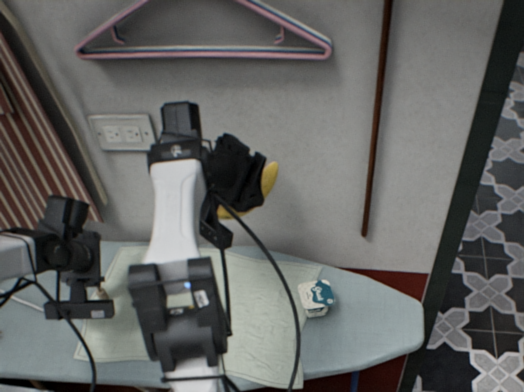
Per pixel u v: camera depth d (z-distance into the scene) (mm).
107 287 1079
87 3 710
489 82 795
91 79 826
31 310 1050
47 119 850
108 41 766
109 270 1096
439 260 1169
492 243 2358
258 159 808
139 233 1154
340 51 773
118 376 977
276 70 807
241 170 803
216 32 753
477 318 2148
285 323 1039
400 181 991
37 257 740
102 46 773
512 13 695
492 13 701
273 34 754
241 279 1093
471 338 2099
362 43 760
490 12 700
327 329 1035
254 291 1078
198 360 633
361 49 768
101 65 803
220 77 821
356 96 840
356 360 1001
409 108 853
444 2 695
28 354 998
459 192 998
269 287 1083
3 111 828
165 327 580
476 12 703
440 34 737
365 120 880
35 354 998
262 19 734
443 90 819
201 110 877
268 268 1107
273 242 1160
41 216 1071
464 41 743
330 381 1689
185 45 773
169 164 643
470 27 723
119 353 1000
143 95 853
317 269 1108
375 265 1204
